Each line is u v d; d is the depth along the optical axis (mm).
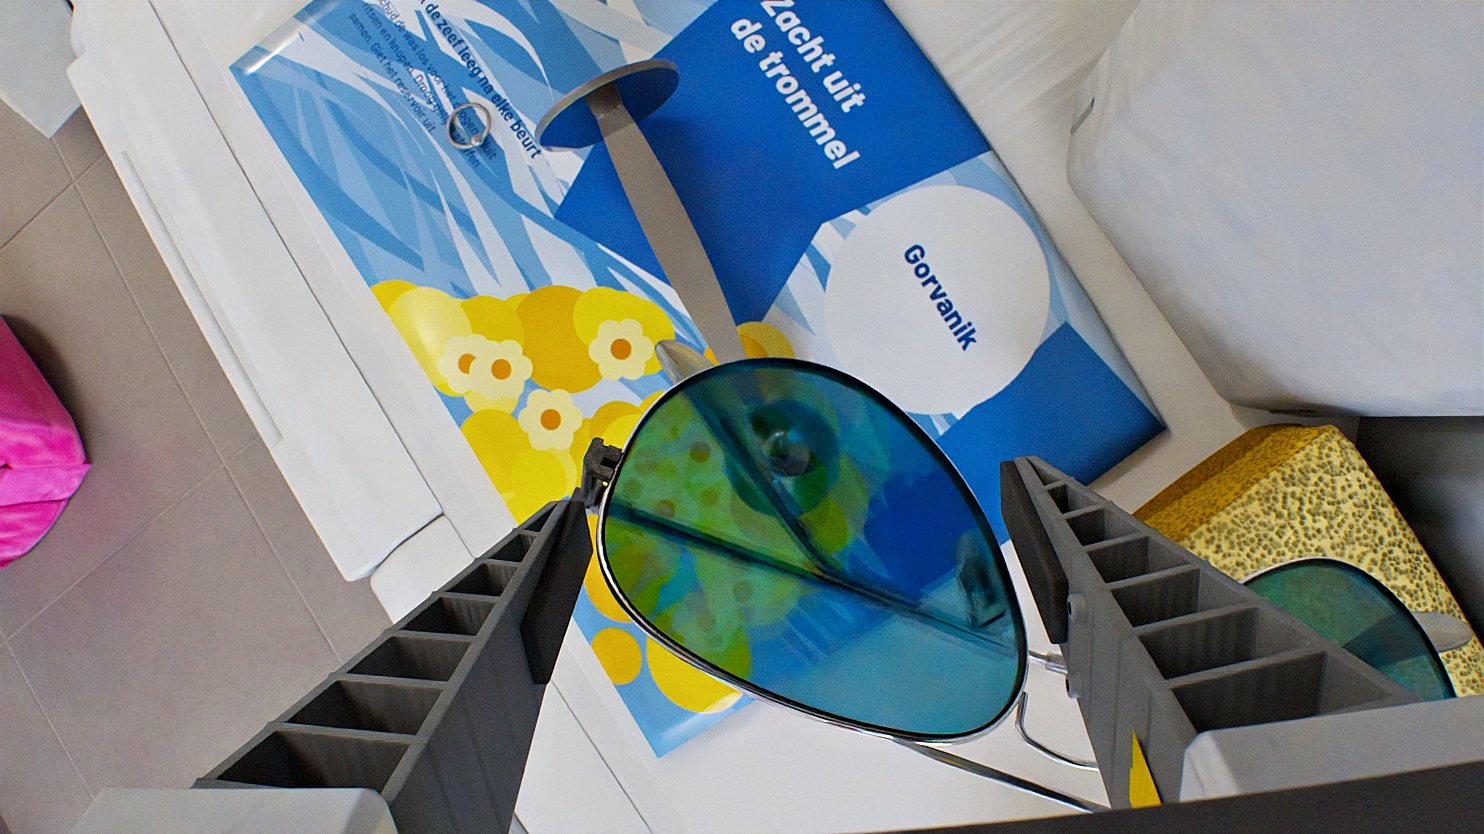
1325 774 65
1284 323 242
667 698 349
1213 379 315
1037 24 336
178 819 76
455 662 110
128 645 1301
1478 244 153
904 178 338
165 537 1292
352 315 366
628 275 351
